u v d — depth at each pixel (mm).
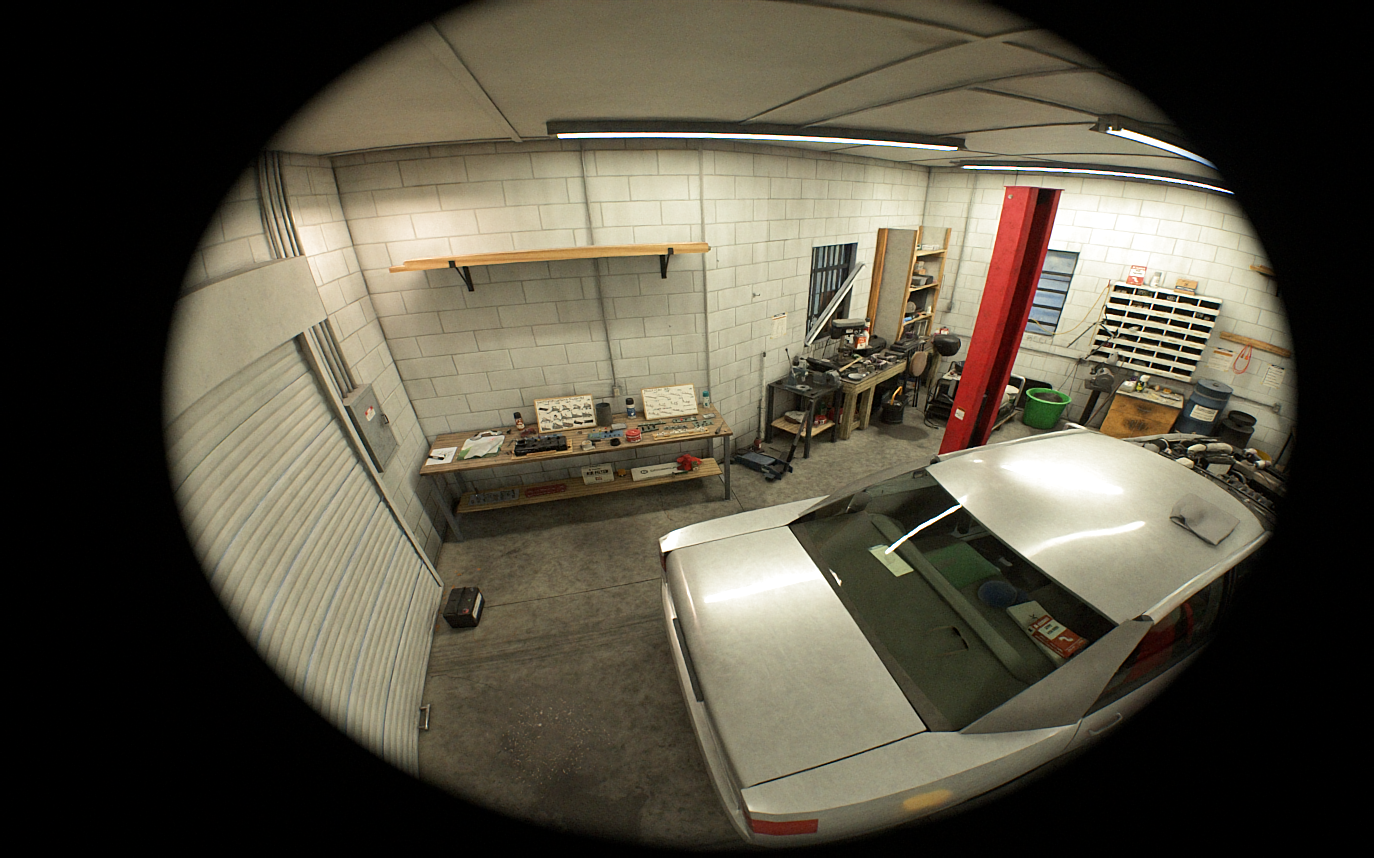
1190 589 1536
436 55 965
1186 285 4092
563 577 3336
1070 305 5061
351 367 2702
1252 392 4088
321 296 2431
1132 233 4344
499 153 2848
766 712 1545
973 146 3191
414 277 3103
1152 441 3298
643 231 3371
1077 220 4644
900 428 5456
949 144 2807
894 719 1492
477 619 2913
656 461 4518
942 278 5827
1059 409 5189
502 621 2944
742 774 1366
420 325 3285
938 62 1189
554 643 2798
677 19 906
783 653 1767
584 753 2140
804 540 2445
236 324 1449
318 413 2215
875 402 5996
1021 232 2860
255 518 1582
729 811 1497
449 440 3670
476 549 3590
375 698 1946
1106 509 1994
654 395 4004
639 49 1124
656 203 3289
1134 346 4622
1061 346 5311
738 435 4801
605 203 3199
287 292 1801
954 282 5854
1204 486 2130
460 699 2389
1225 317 4045
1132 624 1476
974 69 1225
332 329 2443
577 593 3196
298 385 2074
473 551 3568
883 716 1505
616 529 3840
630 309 3656
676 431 3731
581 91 1590
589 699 2444
